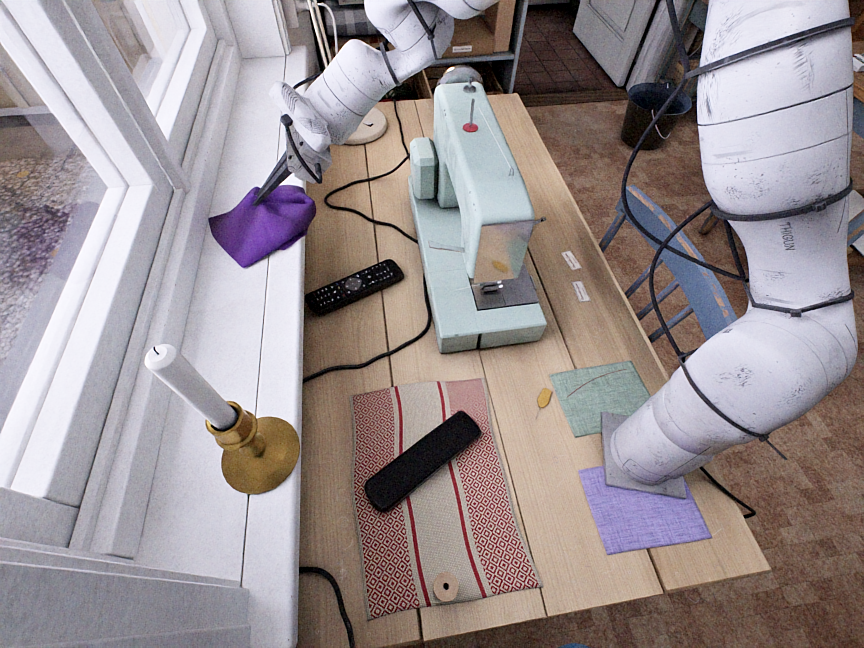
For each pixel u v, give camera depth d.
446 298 0.722
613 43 2.707
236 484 0.445
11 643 0.163
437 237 0.806
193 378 0.311
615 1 2.643
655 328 1.653
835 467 1.352
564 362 0.723
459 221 0.833
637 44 2.519
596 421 0.662
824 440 1.403
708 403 0.417
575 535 0.570
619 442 0.600
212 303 0.589
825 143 0.290
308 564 0.546
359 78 0.496
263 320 0.578
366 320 0.768
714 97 0.315
